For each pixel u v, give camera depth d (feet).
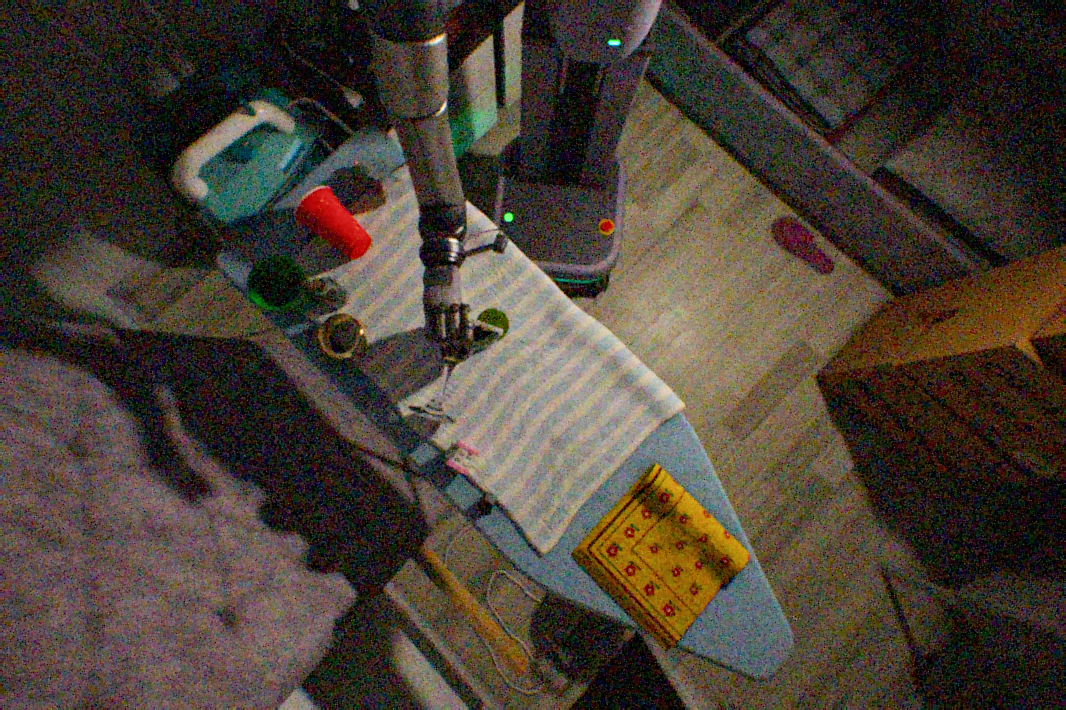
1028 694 4.340
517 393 2.983
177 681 1.995
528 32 3.539
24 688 1.678
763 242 6.196
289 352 5.167
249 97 4.433
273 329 5.951
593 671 5.422
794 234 6.045
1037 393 3.897
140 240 5.549
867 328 5.883
